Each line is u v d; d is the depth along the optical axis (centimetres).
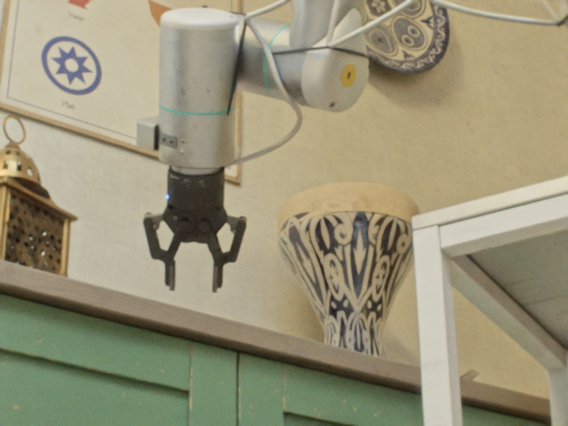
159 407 137.6
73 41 202.0
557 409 146.3
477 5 270.1
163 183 202.3
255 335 146.1
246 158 167.3
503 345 233.5
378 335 189.0
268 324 203.6
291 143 222.0
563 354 147.7
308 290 193.5
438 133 246.0
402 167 236.2
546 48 279.0
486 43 266.6
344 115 232.6
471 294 128.6
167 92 160.8
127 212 196.1
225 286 201.5
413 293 225.1
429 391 113.8
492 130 256.2
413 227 121.6
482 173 249.0
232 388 143.3
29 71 194.7
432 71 252.3
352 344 186.3
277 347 147.3
